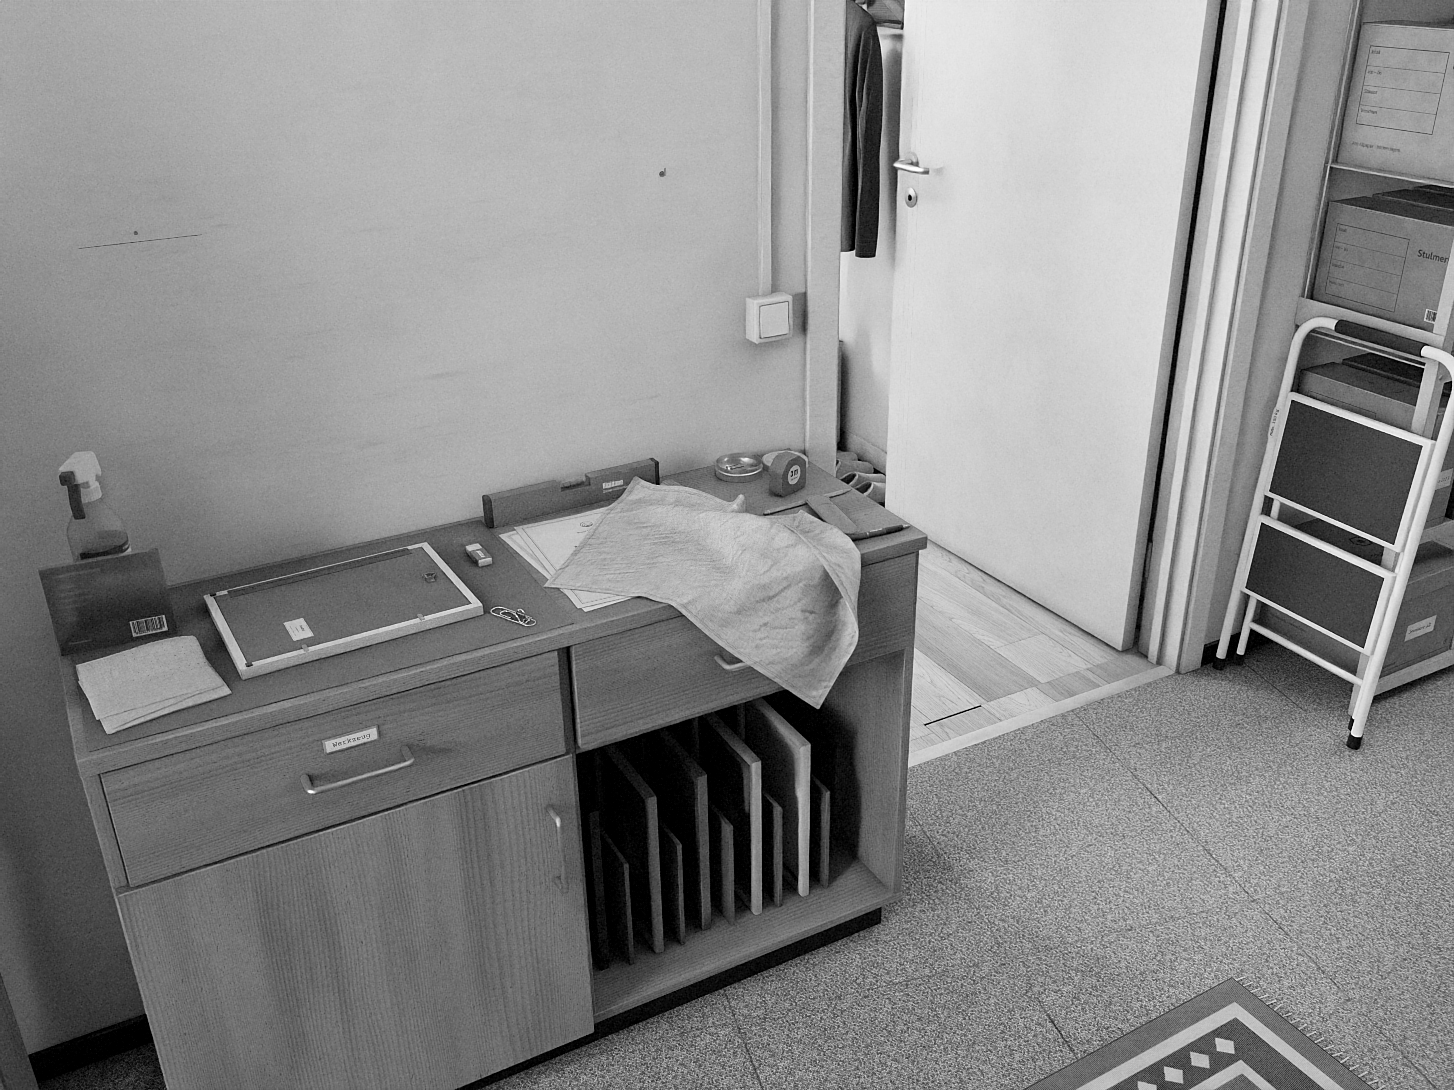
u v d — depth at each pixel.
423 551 1.963
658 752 2.308
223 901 1.685
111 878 1.619
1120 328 3.007
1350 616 2.836
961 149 3.328
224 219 1.772
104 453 1.811
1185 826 2.652
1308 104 2.669
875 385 4.233
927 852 2.590
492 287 1.987
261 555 1.972
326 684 1.661
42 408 1.752
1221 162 2.708
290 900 1.732
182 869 1.640
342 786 1.657
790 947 2.317
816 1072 2.109
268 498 1.944
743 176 2.119
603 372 2.131
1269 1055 2.120
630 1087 2.087
